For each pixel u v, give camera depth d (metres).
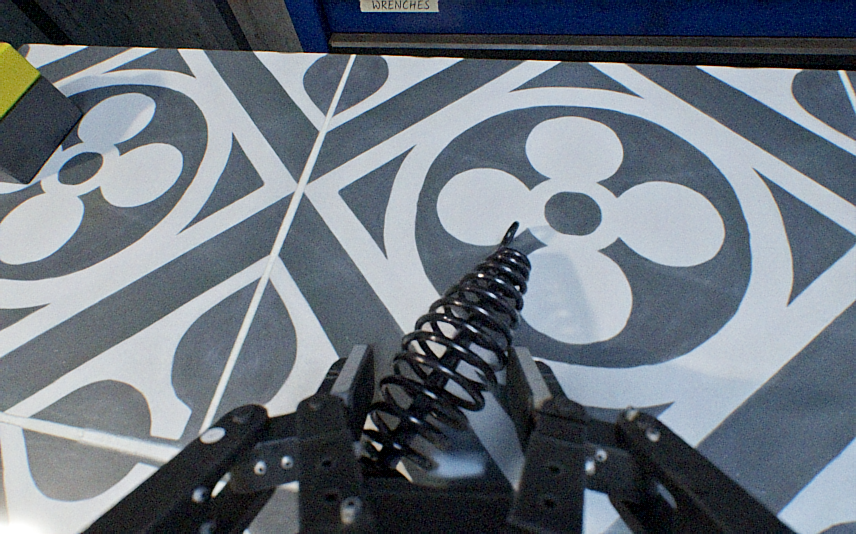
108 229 0.231
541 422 0.100
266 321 0.194
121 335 0.198
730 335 0.172
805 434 0.152
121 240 0.226
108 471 0.169
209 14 0.694
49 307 0.209
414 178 0.228
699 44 0.573
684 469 0.084
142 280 0.212
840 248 0.186
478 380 0.172
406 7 0.605
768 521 0.071
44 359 0.196
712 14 0.550
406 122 0.250
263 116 0.264
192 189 0.239
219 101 0.275
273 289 0.202
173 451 0.170
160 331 0.197
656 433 0.093
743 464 0.149
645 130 0.229
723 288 0.182
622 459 0.096
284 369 0.182
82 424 0.179
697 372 0.166
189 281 0.209
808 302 0.175
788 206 0.198
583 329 0.179
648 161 0.219
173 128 0.267
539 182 0.219
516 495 0.071
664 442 0.092
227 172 0.243
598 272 0.191
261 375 0.182
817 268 0.182
